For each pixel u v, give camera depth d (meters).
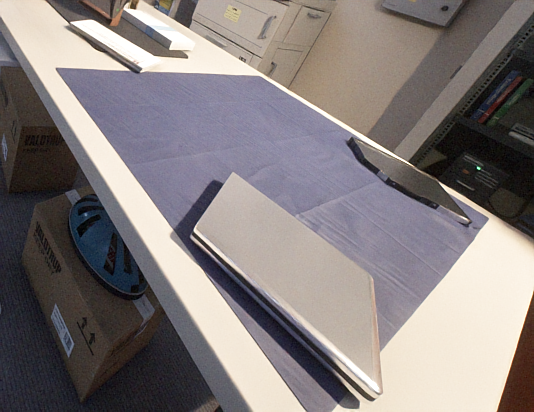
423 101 1.822
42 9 0.811
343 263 0.307
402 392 0.239
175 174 0.385
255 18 2.038
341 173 0.515
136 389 0.862
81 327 0.787
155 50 0.779
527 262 0.450
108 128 0.428
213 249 0.283
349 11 2.120
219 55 0.935
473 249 0.438
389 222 0.432
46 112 1.282
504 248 0.464
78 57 0.611
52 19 0.765
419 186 0.532
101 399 0.823
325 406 0.215
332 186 0.471
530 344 0.512
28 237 1.015
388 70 1.952
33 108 1.280
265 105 0.683
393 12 1.933
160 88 0.596
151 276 0.279
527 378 0.507
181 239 0.302
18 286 1.000
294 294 0.259
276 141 0.546
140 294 0.803
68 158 1.323
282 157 0.503
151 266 0.279
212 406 0.879
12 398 0.775
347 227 0.395
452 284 0.362
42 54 0.574
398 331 0.286
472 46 1.669
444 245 0.424
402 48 1.898
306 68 2.339
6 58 0.635
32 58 0.548
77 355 0.808
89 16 0.869
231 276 0.274
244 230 0.306
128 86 0.562
